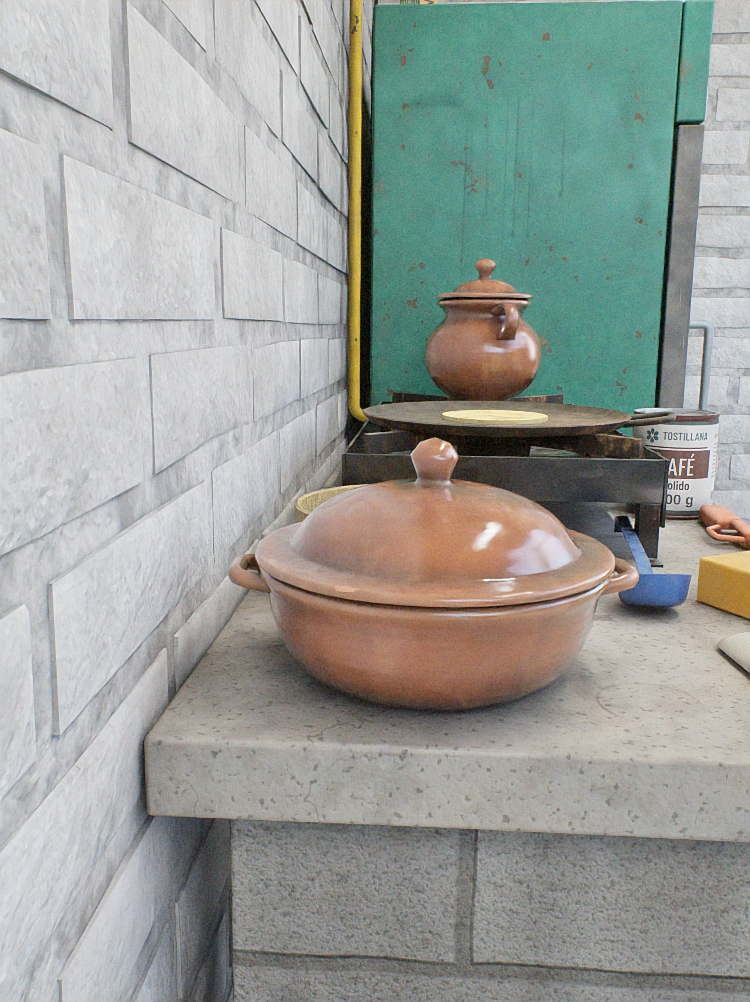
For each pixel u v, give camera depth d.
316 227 1.238
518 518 0.568
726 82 2.096
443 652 0.521
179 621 0.622
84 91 0.428
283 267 0.998
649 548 0.935
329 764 0.524
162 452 0.561
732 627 0.734
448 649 0.520
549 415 1.129
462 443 1.048
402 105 1.563
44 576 0.401
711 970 0.577
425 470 0.599
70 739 0.438
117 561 0.484
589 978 0.583
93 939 0.464
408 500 0.574
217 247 0.699
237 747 0.525
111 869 0.500
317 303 1.293
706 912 0.570
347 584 0.524
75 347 0.431
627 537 0.921
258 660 0.650
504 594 0.510
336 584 0.525
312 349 1.225
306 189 1.163
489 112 1.556
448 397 1.455
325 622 0.541
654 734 0.540
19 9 0.362
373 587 0.519
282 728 0.542
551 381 1.633
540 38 1.530
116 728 0.493
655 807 0.516
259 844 0.580
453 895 0.578
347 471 0.939
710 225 2.151
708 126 2.114
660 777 0.513
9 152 0.356
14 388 0.364
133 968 0.545
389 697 0.543
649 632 0.719
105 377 0.463
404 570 0.530
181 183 0.598
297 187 1.078
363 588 0.518
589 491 0.927
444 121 1.563
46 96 0.396
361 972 0.592
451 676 0.527
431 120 1.564
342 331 1.642
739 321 2.187
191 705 0.573
